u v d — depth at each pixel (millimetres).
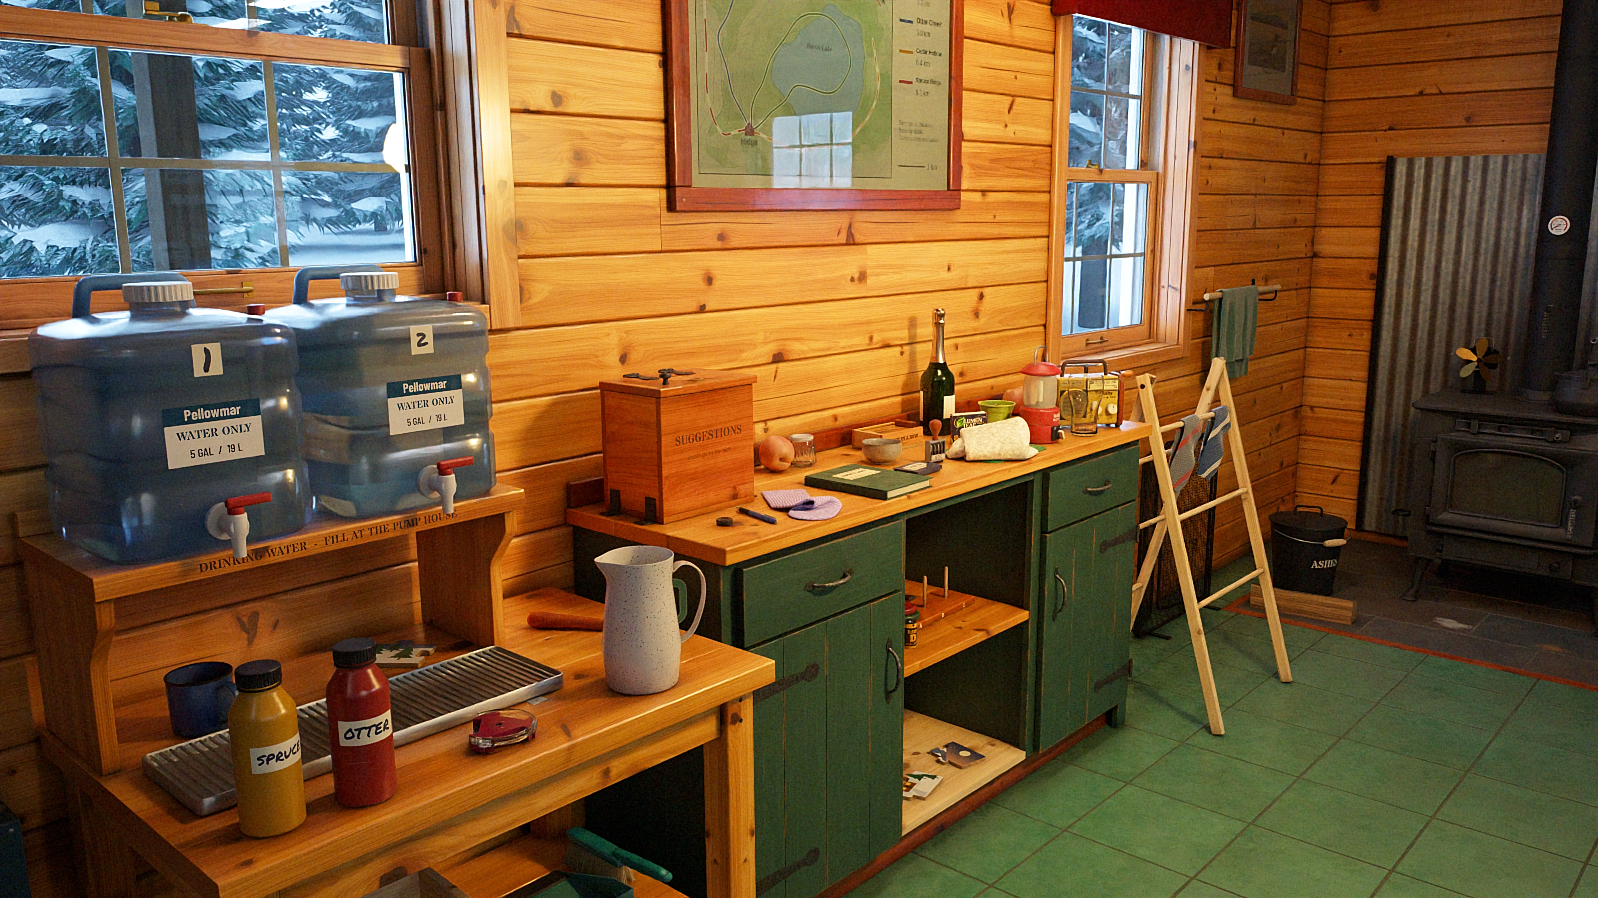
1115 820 2856
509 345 2210
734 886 1967
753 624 2145
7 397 1624
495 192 2124
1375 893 2544
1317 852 2706
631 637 1766
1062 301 3626
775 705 2218
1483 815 2863
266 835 1382
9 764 1682
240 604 1901
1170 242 4258
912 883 2595
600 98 2292
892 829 2555
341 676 1434
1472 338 4786
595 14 2259
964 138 3183
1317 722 3390
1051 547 2911
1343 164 5052
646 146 2390
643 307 2436
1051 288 3576
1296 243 5030
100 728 1530
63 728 1629
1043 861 2679
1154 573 4399
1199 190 4277
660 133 2412
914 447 2918
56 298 1741
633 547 1848
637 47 2342
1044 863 2670
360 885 1469
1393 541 5141
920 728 3122
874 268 2972
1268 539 5220
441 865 2243
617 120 2330
